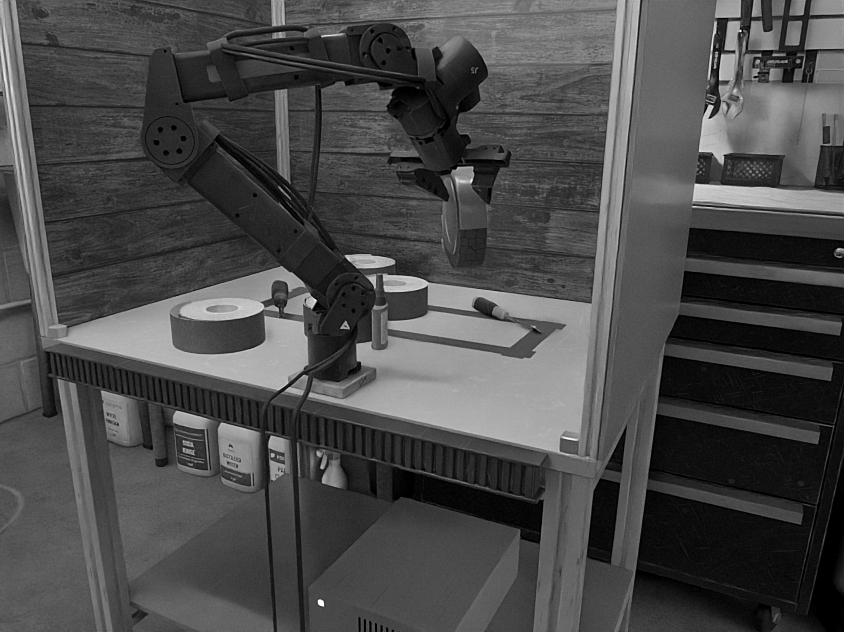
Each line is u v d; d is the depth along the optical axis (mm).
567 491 733
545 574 760
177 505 1949
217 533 1421
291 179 1512
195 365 932
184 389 886
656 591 1621
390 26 750
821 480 1283
